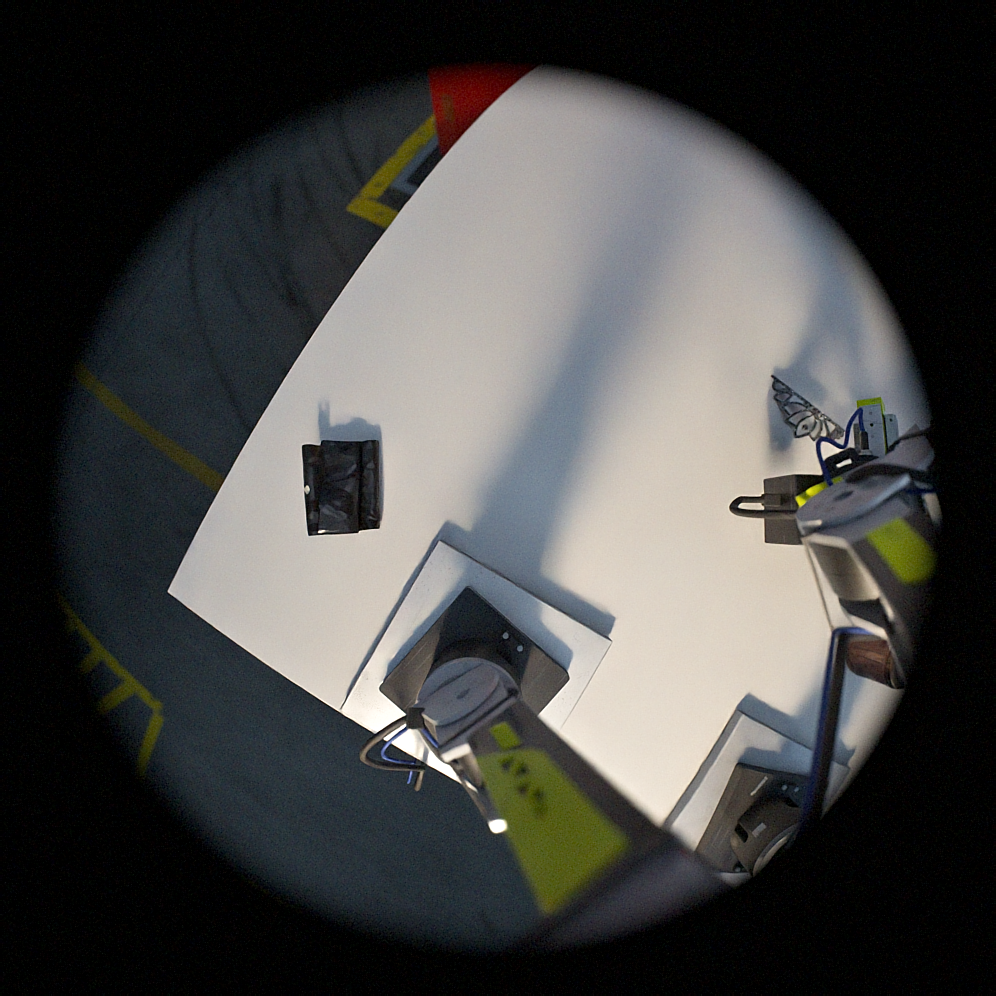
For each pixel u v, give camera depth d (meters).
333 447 0.416
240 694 1.234
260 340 1.303
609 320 0.443
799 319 0.444
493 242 0.449
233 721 1.229
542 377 0.440
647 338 0.442
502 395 0.439
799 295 0.445
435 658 0.392
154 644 1.244
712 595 0.425
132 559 1.261
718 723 0.417
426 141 1.347
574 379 0.439
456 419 0.437
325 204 1.333
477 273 0.447
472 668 0.324
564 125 0.460
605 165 0.456
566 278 0.446
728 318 0.443
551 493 0.432
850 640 0.188
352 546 0.430
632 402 0.438
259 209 1.336
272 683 1.237
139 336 1.309
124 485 1.277
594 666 0.405
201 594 0.427
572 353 0.441
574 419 0.437
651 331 0.442
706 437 0.435
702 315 0.444
